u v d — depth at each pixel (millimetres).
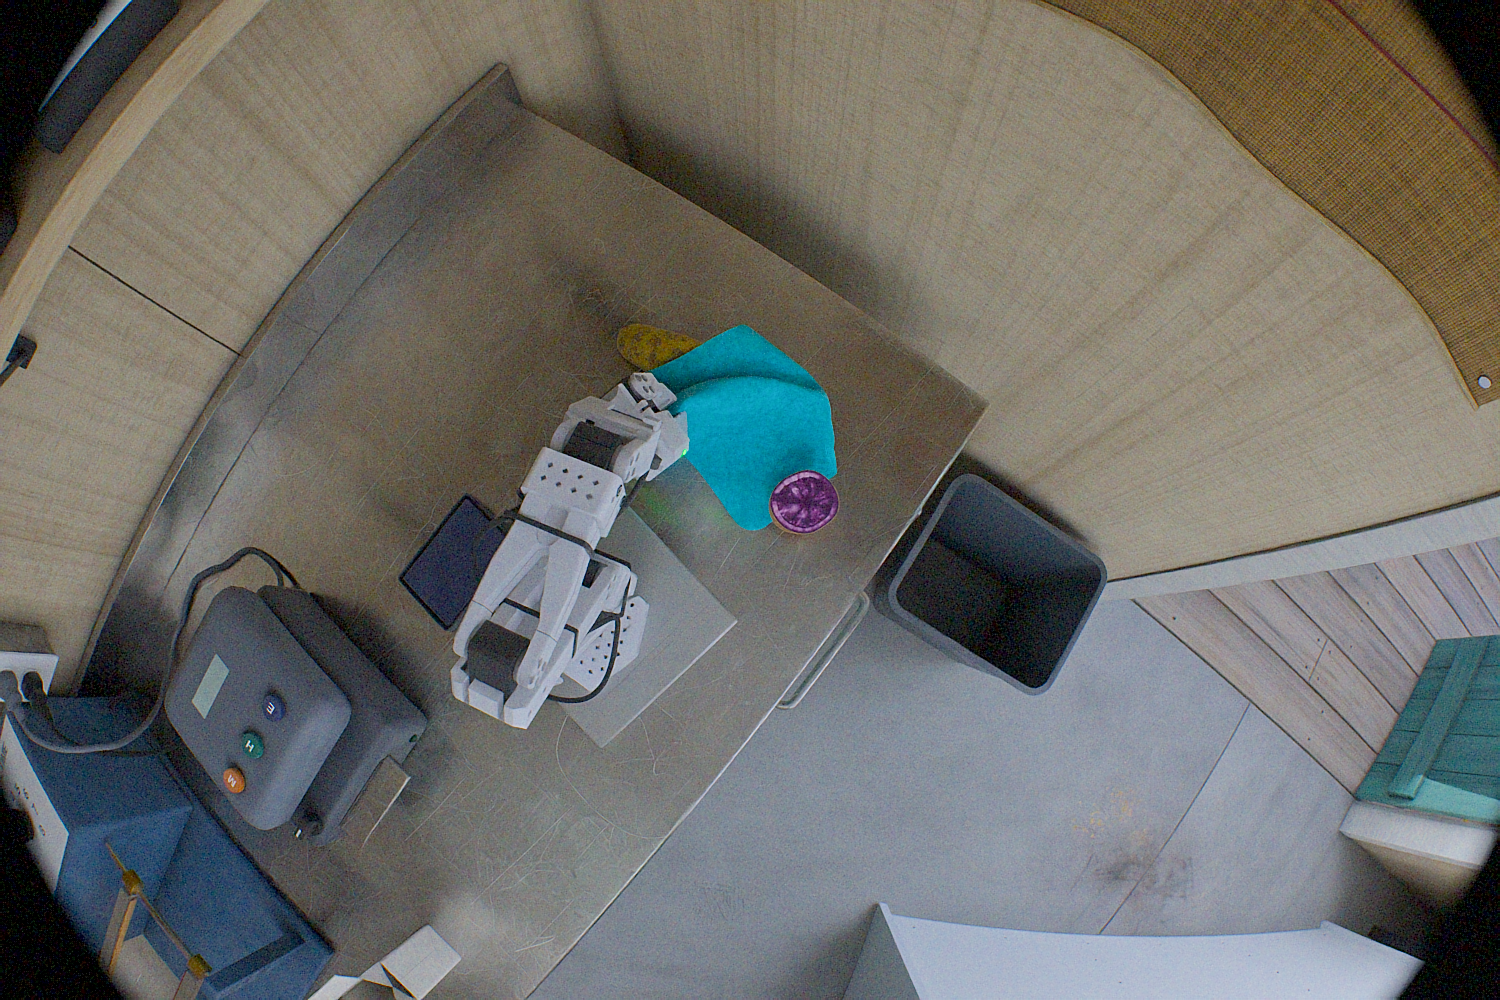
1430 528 468
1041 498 1154
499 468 662
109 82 181
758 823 1440
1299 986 930
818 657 1505
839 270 958
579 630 452
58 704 477
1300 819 1392
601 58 811
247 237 529
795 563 643
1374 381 428
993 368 907
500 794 605
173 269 465
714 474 656
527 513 413
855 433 665
